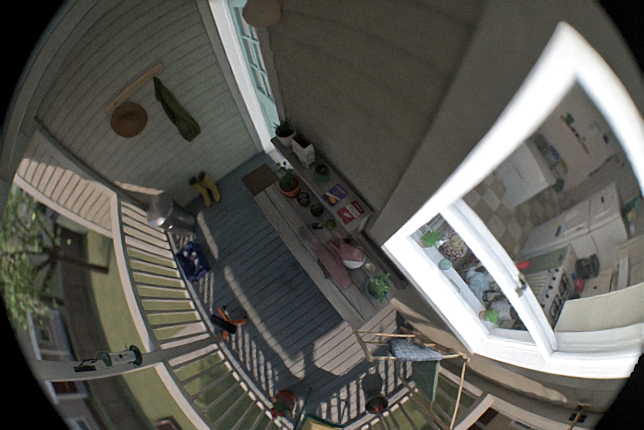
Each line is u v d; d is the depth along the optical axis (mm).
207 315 1833
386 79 400
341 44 422
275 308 1902
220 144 2088
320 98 686
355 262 1194
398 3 235
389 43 328
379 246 1195
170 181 1904
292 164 1026
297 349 1742
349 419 1413
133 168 1401
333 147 869
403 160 550
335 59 490
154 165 1599
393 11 256
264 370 1636
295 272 2049
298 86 772
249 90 1700
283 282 2007
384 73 392
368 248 1202
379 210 879
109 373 371
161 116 1311
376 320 1856
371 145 645
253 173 2499
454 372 1235
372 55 382
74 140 672
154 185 1755
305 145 970
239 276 2019
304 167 1018
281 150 1063
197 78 1310
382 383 1585
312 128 919
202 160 2056
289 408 1278
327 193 957
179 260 1914
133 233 1880
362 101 521
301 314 1884
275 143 1083
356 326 1099
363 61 412
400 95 413
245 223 2251
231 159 2389
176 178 1943
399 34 286
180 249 1932
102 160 1044
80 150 777
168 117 1326
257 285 1988
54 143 459
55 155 505
